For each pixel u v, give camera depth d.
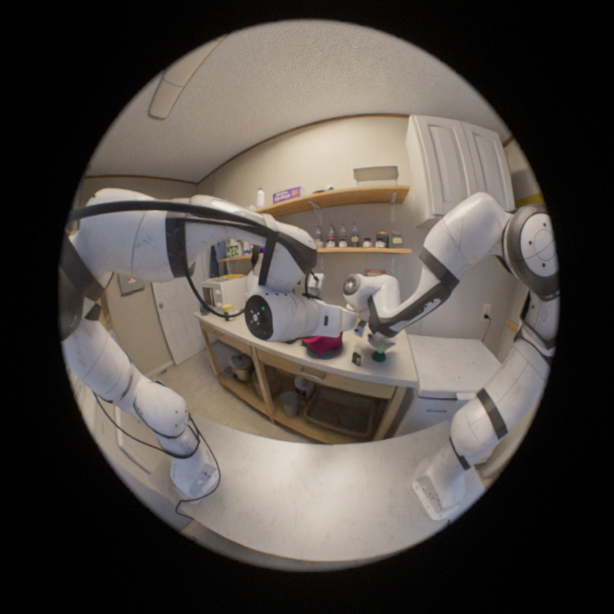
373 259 0.946
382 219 0.853
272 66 0.289
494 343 0.558
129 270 0.099
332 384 0.648
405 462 0.275
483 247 0.130
